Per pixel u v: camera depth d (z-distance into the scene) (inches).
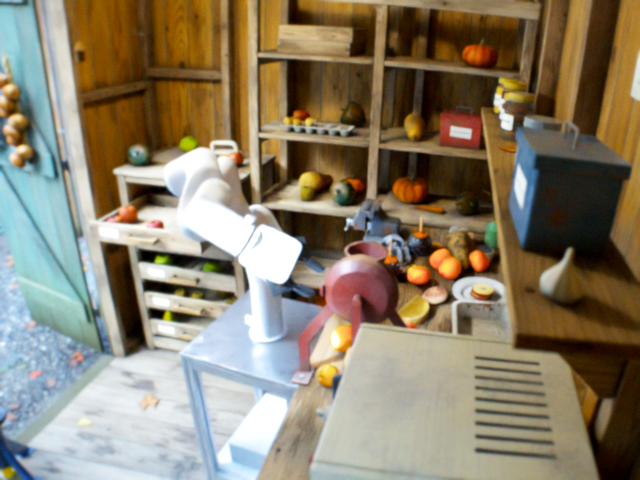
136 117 89.83
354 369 29.26
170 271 85.77
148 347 93.45
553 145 25.59
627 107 34.73
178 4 85.86
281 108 88.70
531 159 24.01
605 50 39.58
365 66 88.77
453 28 85.10
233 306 65.63
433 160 94.98
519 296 21.06
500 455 24.02
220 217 36.16
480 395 28.17
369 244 41.97
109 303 85.11
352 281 38.52
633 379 23.89
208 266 87.28
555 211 24.50
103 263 81.68
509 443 24.83
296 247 39.76
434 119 91.84
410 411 26.45
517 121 49.35
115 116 83.42
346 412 25.86
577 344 18.49
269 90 91.58
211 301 93.00
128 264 92.81
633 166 32.56
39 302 91.26
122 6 80.16
